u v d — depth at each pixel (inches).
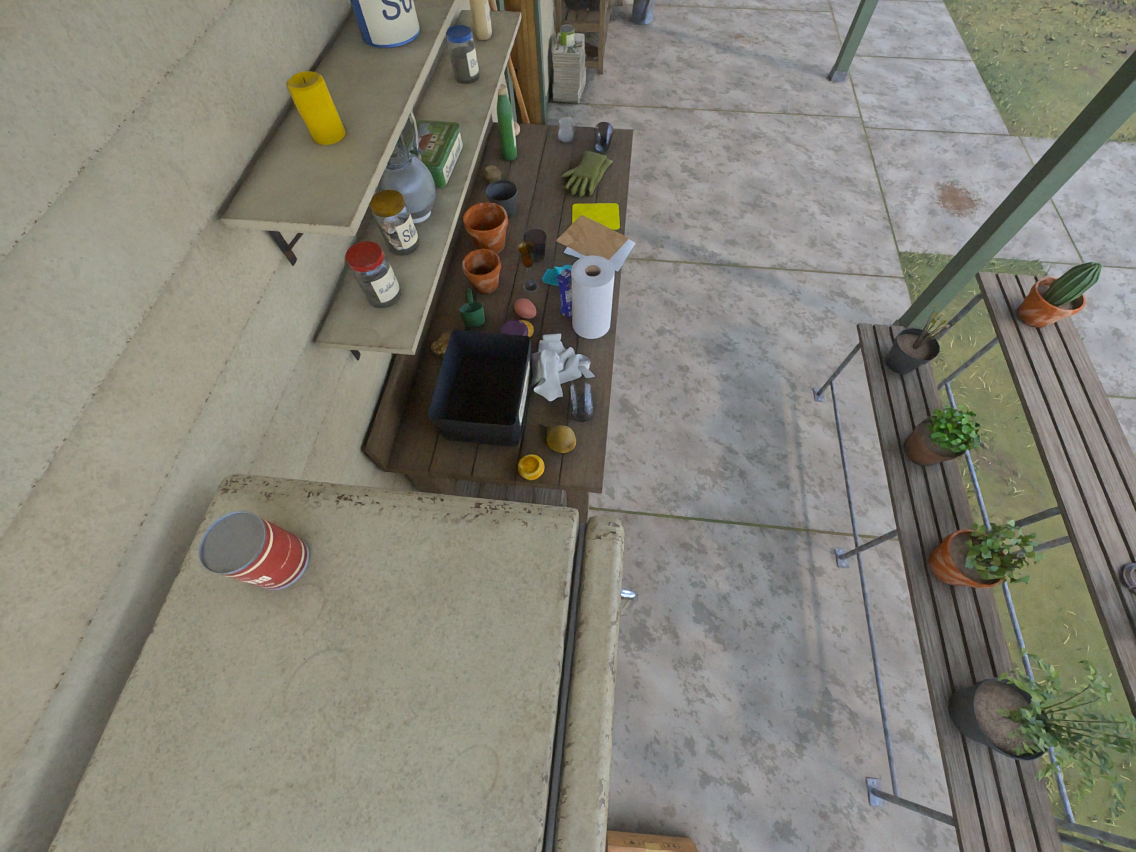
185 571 26.48
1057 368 62.30
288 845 21.00
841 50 141.99
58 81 20.90
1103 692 44.70
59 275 21.76
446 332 61.66
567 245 69.25
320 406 42.36
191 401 29.05
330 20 38.70
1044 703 46.80
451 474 53.57
